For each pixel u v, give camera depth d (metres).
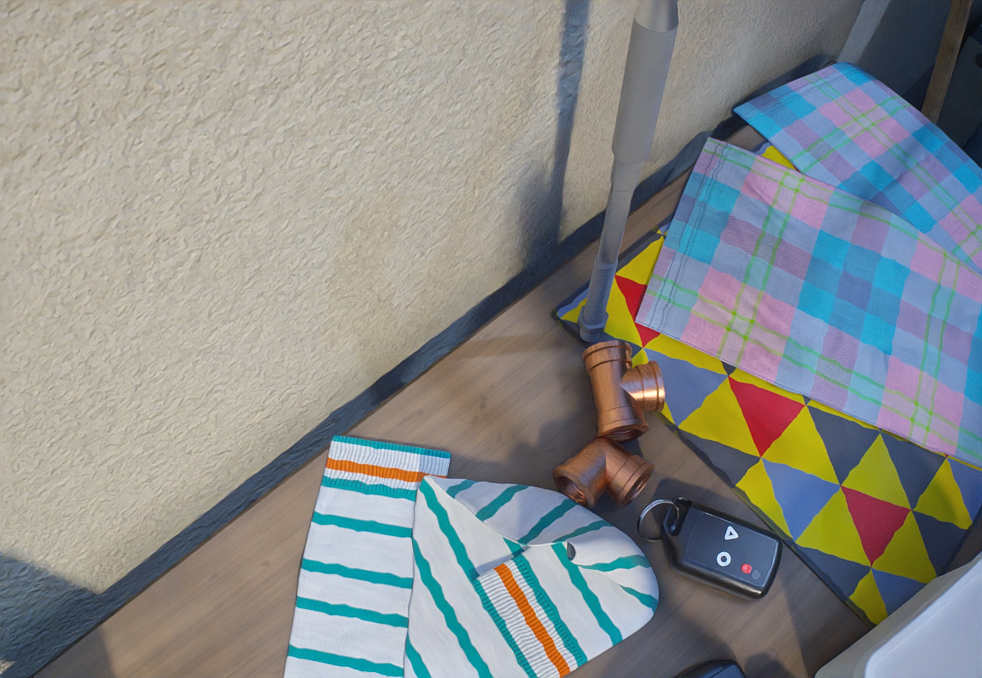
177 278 0.264
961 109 1.276
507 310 0.450
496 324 0.445
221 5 0.195
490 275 0.457
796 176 0.501
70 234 0.211
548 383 0.425
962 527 0.371
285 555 0.375
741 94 0.544
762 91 0.574
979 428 0.400
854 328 0.438
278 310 0.327
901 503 0.381
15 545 0.287
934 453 0.396
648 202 0.491
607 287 0.385
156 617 0.355
